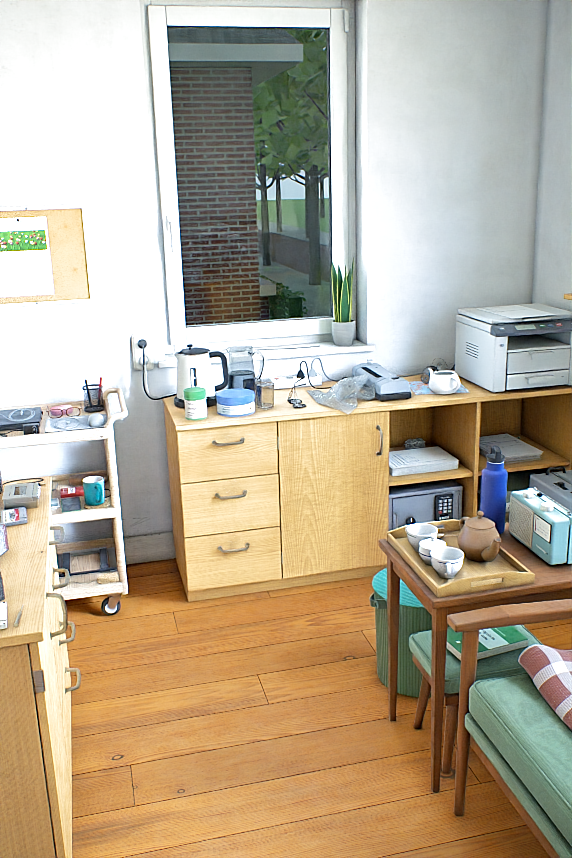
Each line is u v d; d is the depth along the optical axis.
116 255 3.382
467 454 3.565
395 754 2.467
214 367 3.606
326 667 2.915
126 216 3.351
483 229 3.731
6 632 1.669
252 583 3.442
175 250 3.561
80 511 3.133
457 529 2.508
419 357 3.825
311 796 2.310
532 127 3.657
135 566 3.723
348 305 3.701
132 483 3.659
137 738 2.572
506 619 2.064
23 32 3.087
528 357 3.410
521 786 1.864
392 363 3.801
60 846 1.820
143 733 2.594
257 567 3.372
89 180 3.281
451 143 3.589
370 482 3.391
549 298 3.736
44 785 1.768
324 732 2.574
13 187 3.222
